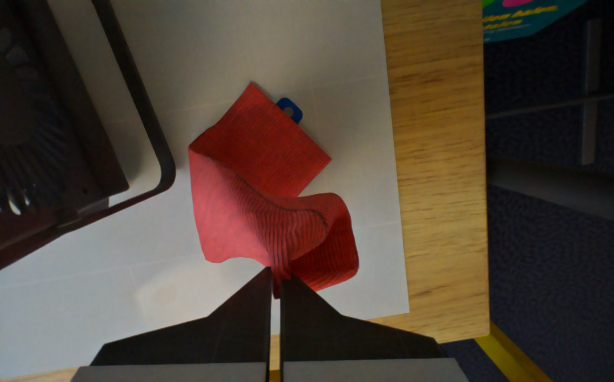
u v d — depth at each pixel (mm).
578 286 1158
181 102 230
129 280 262
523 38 951
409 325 280
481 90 234
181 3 215
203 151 232
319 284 132
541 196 211
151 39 220
